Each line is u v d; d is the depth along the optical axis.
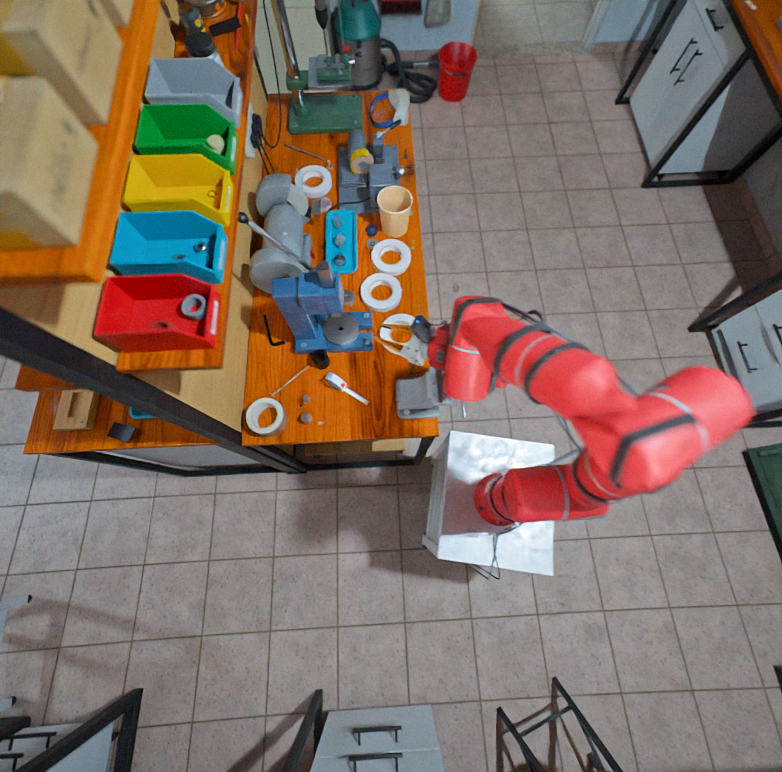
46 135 0.367
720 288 2.251
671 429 0.443
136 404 0.704
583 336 2.146
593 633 1.685
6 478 1.880
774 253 2.263
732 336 1.951
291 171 1.478
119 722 1.577
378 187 1.311
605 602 1.723
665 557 1.785
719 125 2.165
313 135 1.539
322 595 1.724
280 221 1.172
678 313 2.197
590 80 2.807
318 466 1.878
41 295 0.503
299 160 1.496
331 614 1.700
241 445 1.149
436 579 1.748
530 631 1.685
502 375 0.671
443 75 2.589
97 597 1.717
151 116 0.734
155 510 1.835
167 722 1.576
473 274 2.270
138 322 0.645
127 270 0.624
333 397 1.188
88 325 0.578
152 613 1.698
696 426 0.454
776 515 1.770
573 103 2.733
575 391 0.529
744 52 1.793
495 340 0.668
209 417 0.951
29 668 1.634
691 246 2.345
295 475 1.892
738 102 2.049
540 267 2.290
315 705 1.476
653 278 2.271
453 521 1.177
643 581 1.752
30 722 1.572
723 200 2.459
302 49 2.340
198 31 0.799
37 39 0.368
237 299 1.176
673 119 2.278
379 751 1.267
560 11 3.051
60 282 0.396
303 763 1.536
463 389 0.802
